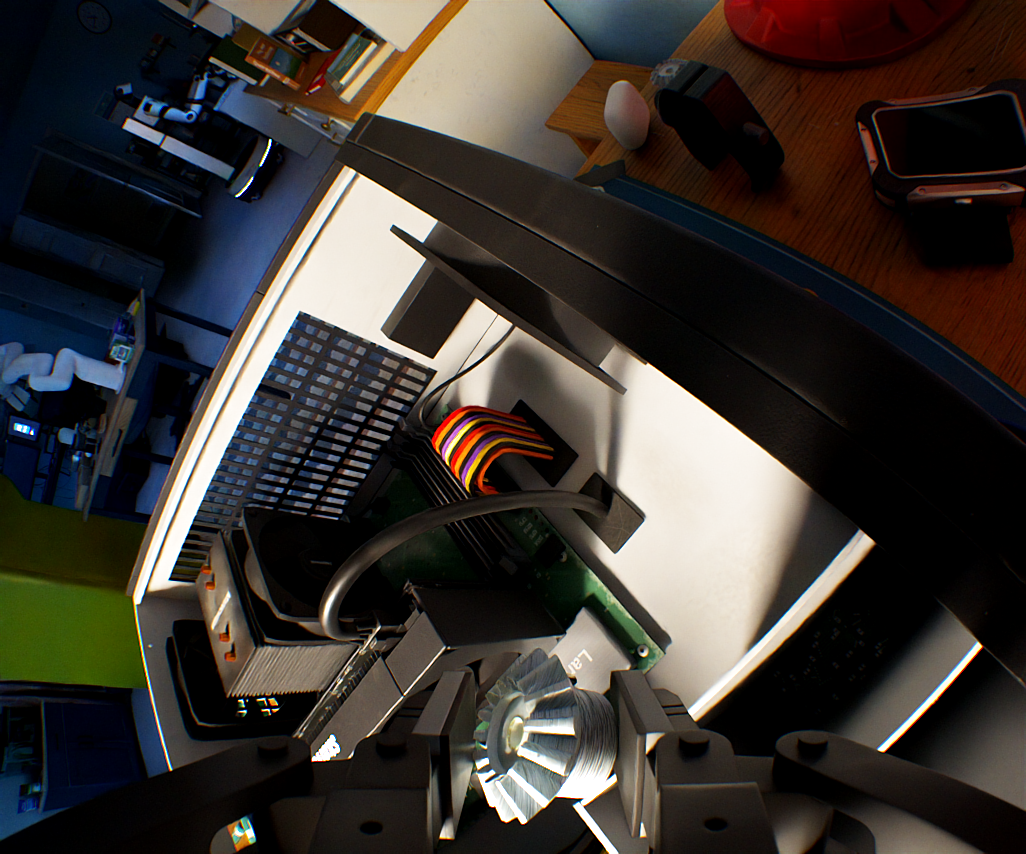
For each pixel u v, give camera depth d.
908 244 0.252
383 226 0.316
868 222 0.271
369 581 0.358
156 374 2.823
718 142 0.293
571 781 0.097
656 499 0.298
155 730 2.846
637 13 0.746
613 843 0.120
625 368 0.330
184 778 0.058
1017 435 0.194
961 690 0.164
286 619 0.270
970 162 0.199
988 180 0.193
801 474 0.095
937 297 0.238
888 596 0.207
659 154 0.381
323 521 0.364
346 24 1.012
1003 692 0.124
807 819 0.061
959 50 0.235
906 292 0.251
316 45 1.064
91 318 4.078
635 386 0.323
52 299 3.799
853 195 0.279
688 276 0.119
